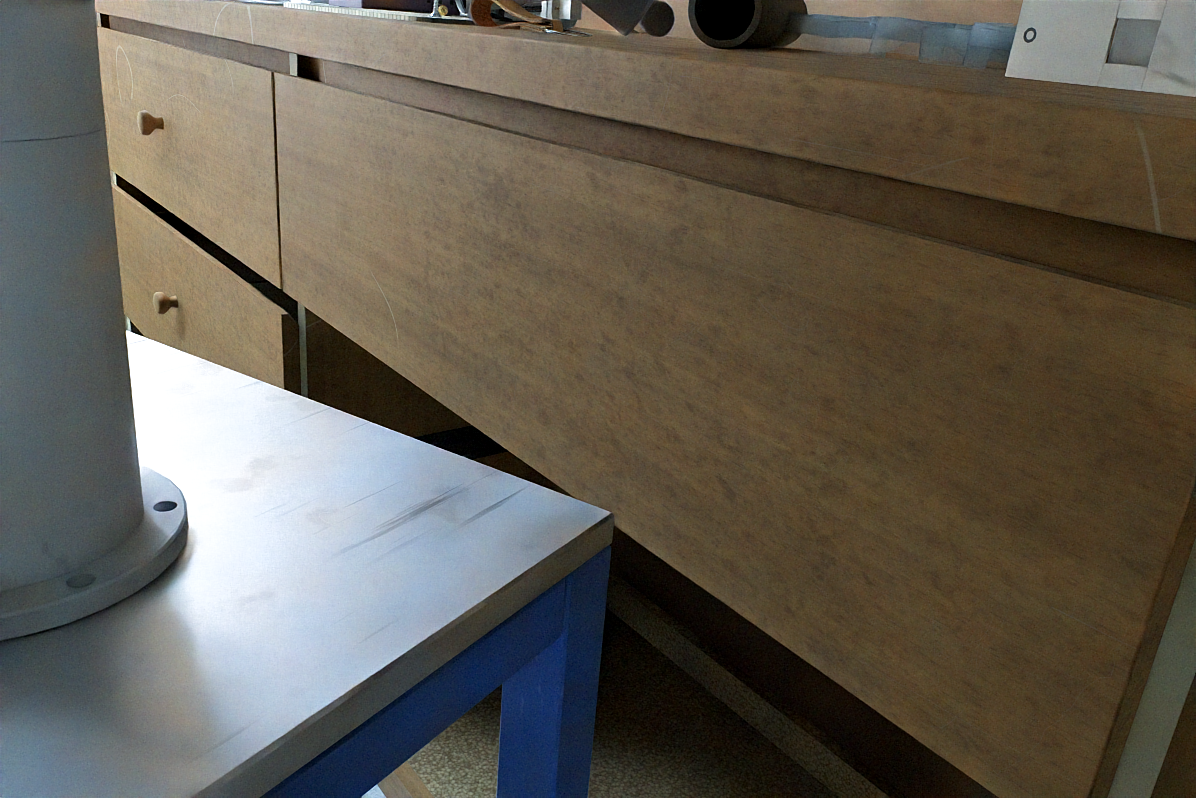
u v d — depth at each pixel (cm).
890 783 97.0
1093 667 33.8
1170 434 30.5
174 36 119.8
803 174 44.5
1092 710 34.1
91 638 32.0
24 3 27.8
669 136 51.3
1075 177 31.3
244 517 40.1
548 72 53.3
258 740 28.2
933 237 37.0
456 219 64.6
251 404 51.0
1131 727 35.0
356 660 32.0
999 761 37.5
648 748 105.4
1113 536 32.5
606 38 70.7
